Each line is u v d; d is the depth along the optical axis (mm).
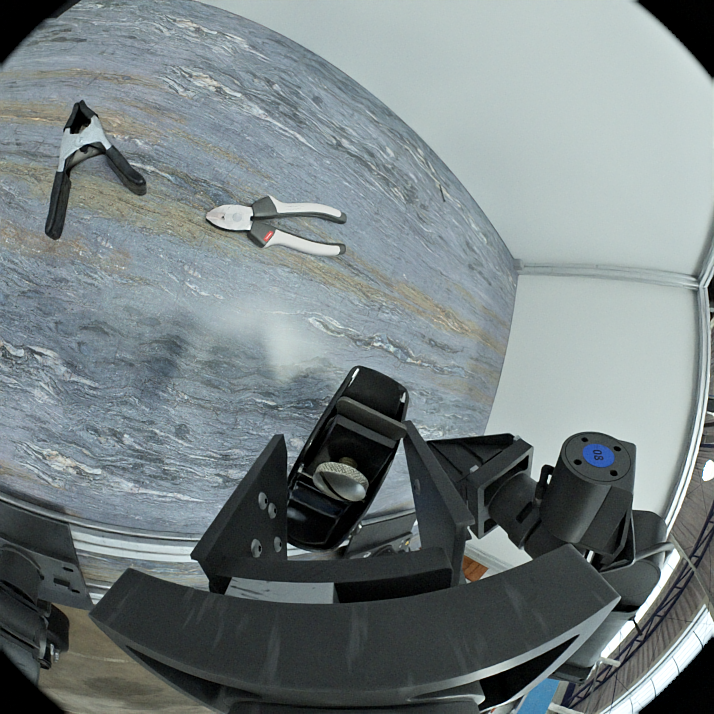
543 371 646
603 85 115
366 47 226
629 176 230
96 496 191
